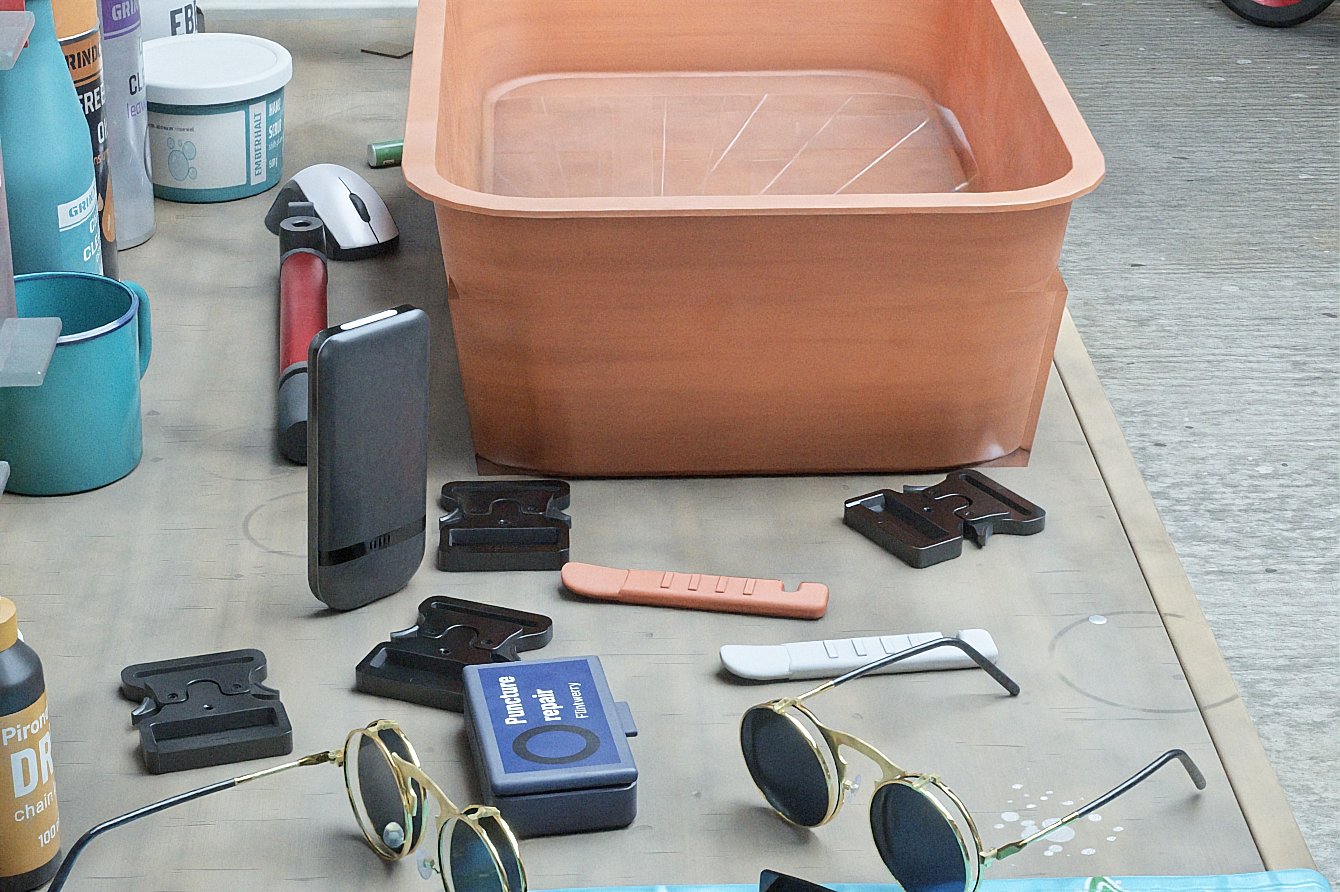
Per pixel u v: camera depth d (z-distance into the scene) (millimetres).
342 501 1216
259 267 1609
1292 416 3594
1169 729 1164
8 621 1018
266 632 1233
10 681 1019
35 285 1387
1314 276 4015
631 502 1347
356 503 1221
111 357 1334
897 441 1362
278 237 1650
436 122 1381
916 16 1704
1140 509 1342
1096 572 1286
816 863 1076
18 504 1341
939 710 1177
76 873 1067
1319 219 4216
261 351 1503
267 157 1707
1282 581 3200
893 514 1332
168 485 1360
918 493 1333
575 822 1089
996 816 1105
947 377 1344
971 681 1198
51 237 1414
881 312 1324
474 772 1132
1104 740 1156
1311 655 3050
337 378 1187
